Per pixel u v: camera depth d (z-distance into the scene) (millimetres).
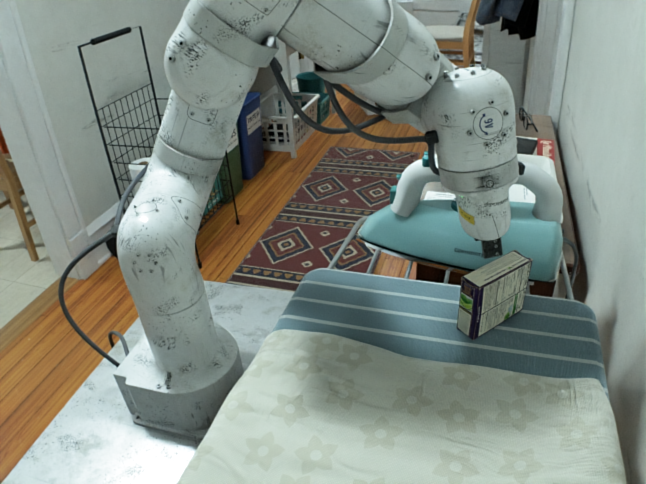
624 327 638
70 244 2147
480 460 424
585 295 895
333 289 645
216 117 560
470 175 468
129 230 492
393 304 613
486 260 655
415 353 542
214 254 2375
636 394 553
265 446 450
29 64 1814
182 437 606
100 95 2240
